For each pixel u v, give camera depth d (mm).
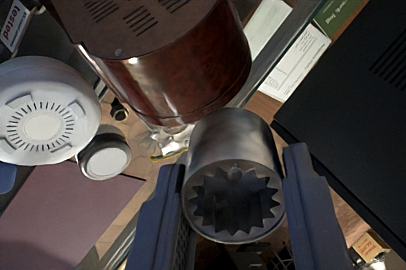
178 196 151
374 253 4895
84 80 429
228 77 302
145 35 271
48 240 630
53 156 456
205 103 305
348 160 603
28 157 442
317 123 659
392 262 5196
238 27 301
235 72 307
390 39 609
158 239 134
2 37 396
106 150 513
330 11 913
